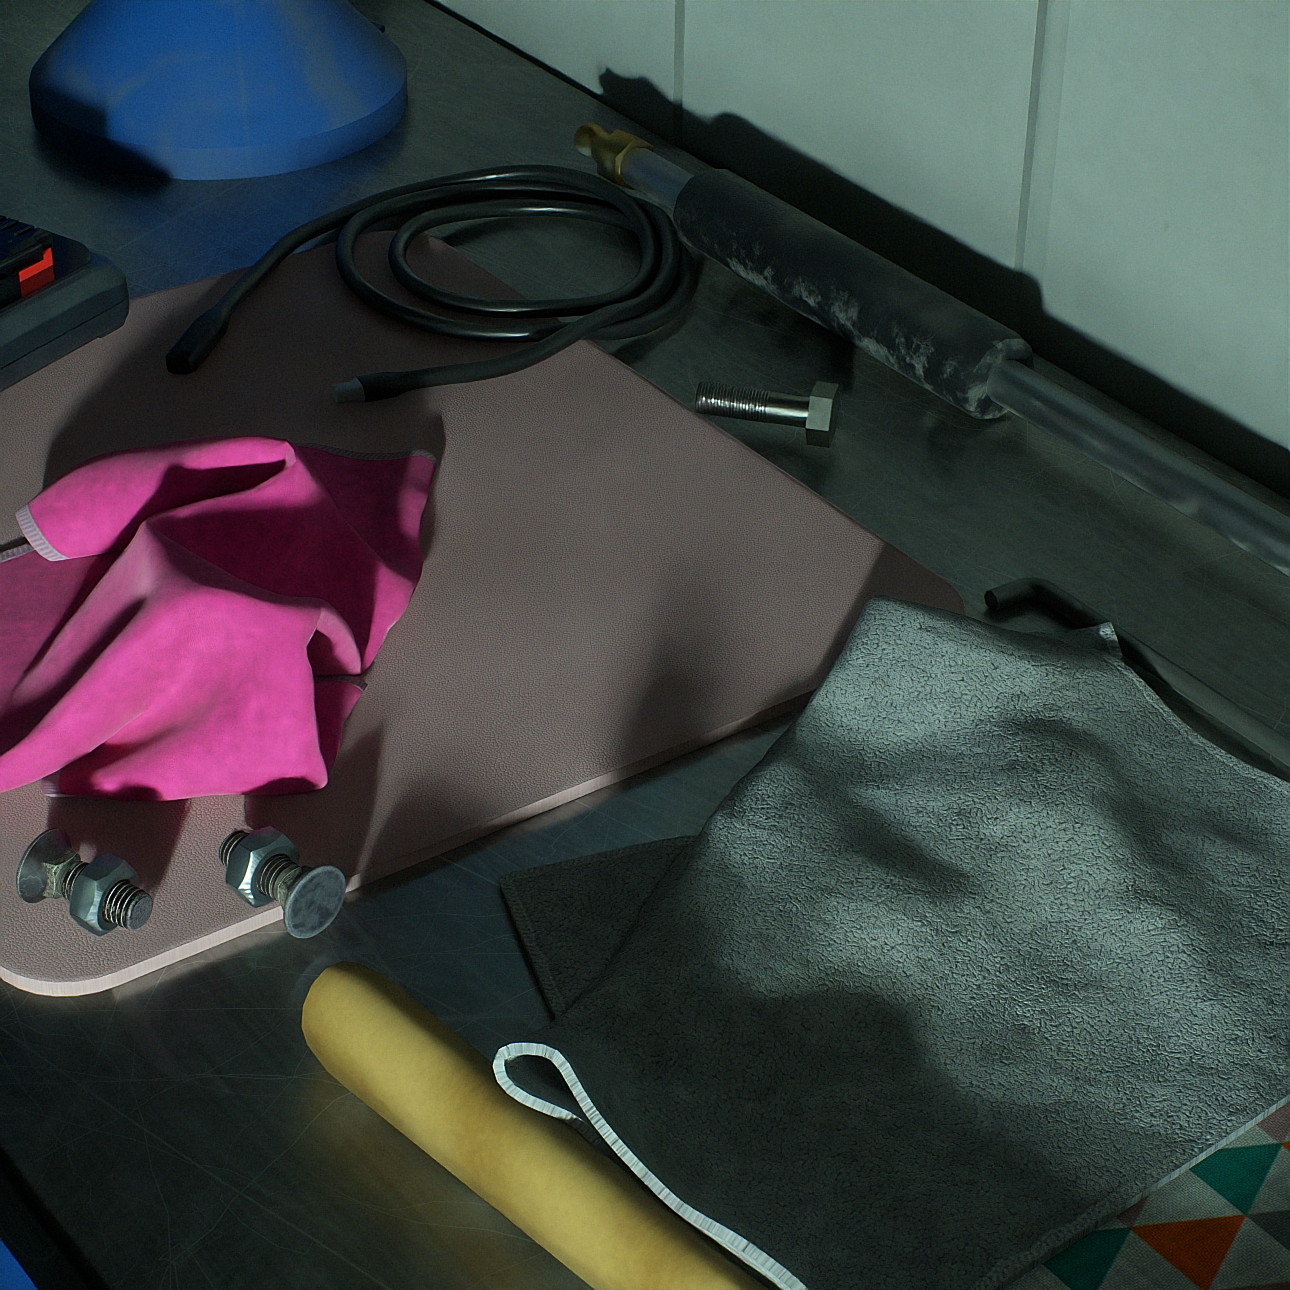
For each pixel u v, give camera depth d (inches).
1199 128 33.85
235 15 41.28
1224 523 32.64
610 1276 22.69
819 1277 23.64
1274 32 32.42
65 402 35.41
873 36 38.23
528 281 38.66
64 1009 26.38
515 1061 24.05
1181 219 34.57
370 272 38.45
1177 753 29.68
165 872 27.80
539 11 44.68
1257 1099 25.35
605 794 29.22
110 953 26.79
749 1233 24.00
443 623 31.47
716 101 41.60
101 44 41.64
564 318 37.79
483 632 31.33
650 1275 22.37
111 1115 25.24
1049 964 26.82
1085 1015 26.24
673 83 42.34
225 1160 24.80
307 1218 24.24
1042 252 37.07
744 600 31.94
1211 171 33.91
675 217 38.90
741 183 38.59
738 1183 24.48
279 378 35.99
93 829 28.34
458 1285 23.64
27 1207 24.44
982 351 35.02
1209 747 29.86
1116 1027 26.11
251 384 35.86
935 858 27.77
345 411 35.33
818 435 34.87
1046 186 36.61
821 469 34.66
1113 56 34.65
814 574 32.40
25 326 35.49
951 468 34.72
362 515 33.06
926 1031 26.01
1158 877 27.56
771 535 33.08
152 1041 26.04
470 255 39.28
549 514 33.39
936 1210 24.16
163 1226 24.14
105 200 40.56
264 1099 25.44
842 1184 24.47
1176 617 32.08
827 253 37.00
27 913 27.26
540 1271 23.78
